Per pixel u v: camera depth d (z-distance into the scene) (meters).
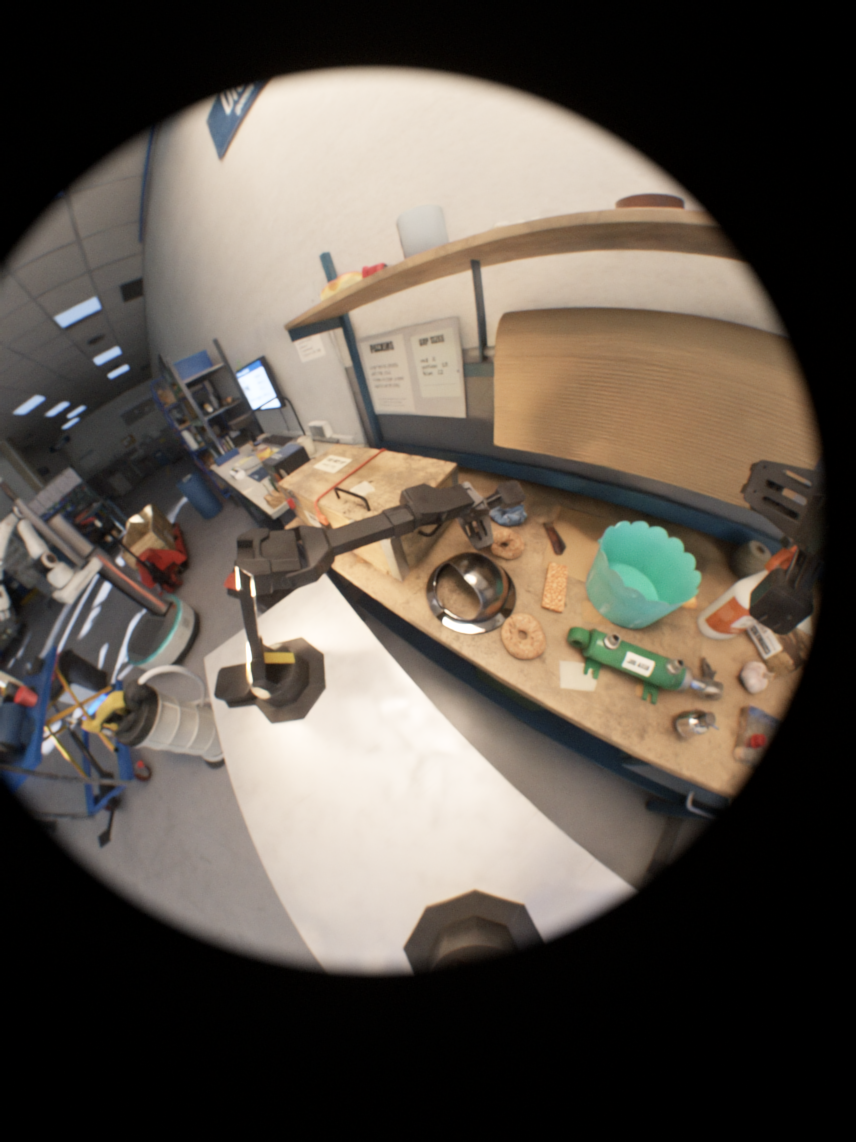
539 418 0.395
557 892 0.124
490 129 0.176
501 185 0.263
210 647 1.545
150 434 7.631
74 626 2.161
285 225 0.594
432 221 0.285
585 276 0.305
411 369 0.730
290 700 0.454
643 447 0.289
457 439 0.823
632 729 0.228
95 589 2.703
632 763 0.288
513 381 0.385
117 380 4.694
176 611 1.553
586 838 0.415
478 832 0.235
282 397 1.208
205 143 0.374
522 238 0.213
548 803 0.570
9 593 3.297
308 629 0.615
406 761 0.350
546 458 0.638
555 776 0.634
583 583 0.433
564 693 0.310
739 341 0.116
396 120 0.222
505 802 0.259
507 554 0.523
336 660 0.533
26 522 0.791
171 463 7.970
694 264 0.152
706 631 0.250
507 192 0.269
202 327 1.570
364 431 1.148
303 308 0.812
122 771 0.744
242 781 0.357
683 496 0.400
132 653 1.328
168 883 0.413
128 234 0.988
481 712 0.922
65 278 0.916
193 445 2.468
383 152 0.300
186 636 1.523
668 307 0.234
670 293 0.216
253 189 0.516
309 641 0.587
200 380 1.873
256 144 0.358
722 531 0.327
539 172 0.206
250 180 0.487
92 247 0.849
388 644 1.294
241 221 0.658
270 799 0.327
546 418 0.386
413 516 0.357
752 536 0.266
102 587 2.676
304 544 0.322
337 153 0.335
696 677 0.204
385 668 0.493
